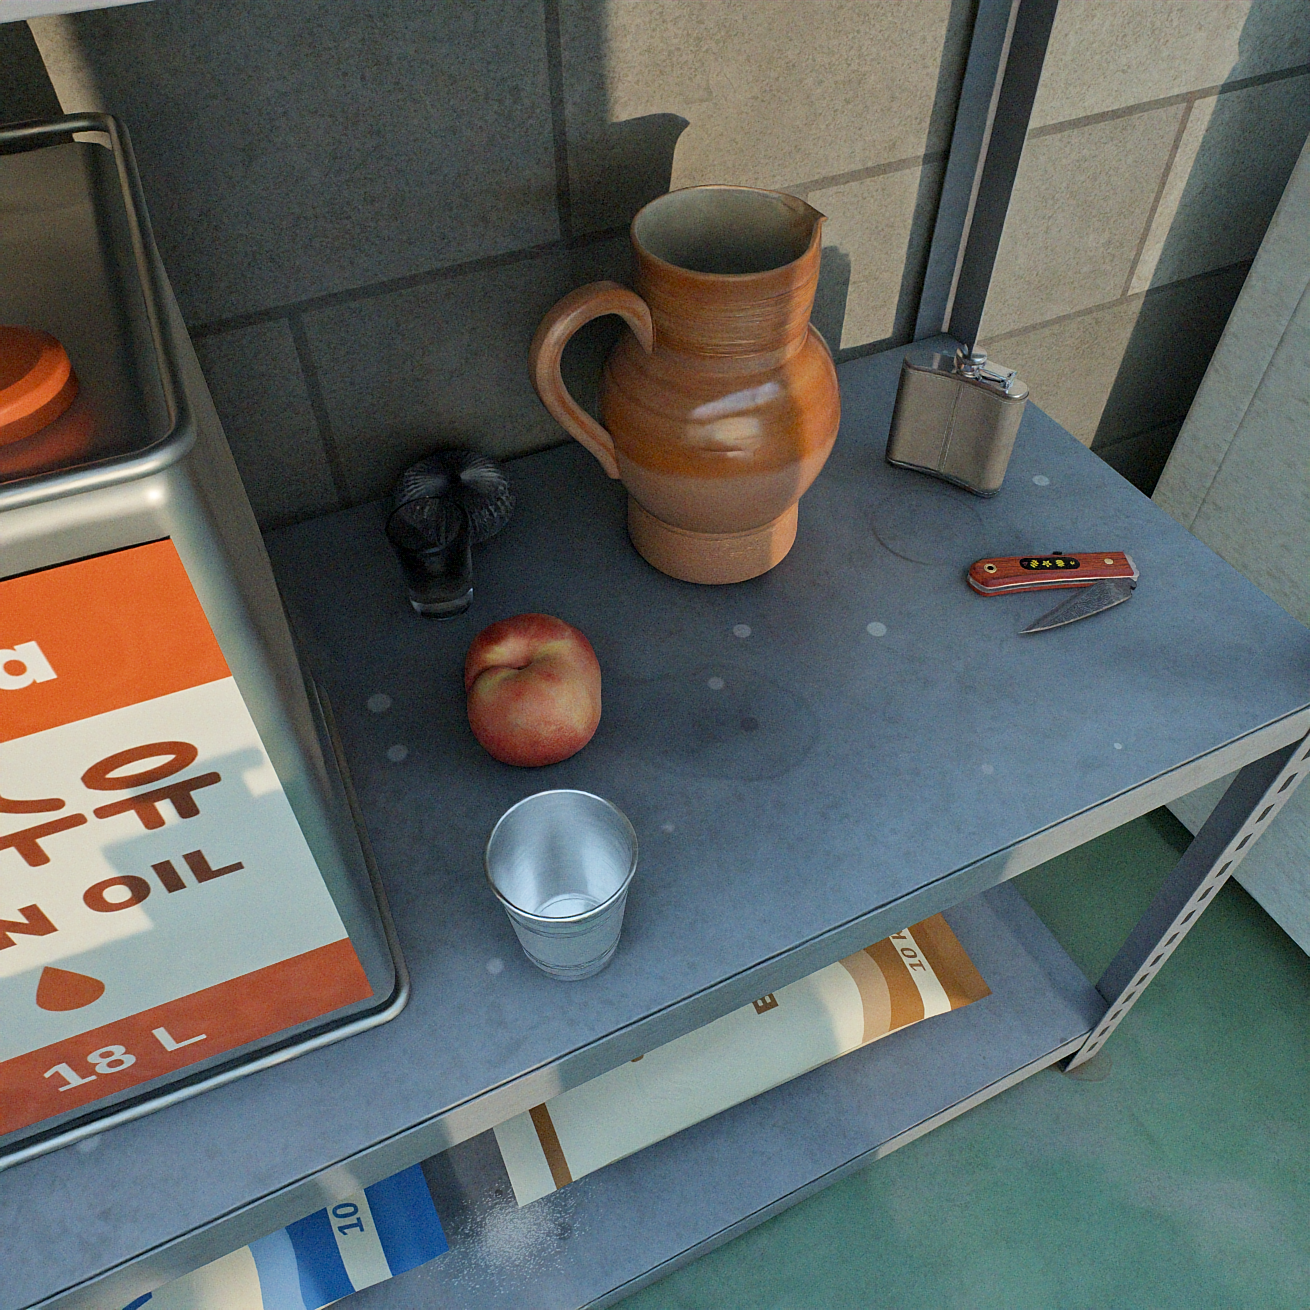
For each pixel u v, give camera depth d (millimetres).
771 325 637
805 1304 1043
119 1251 498
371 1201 946
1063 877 1350
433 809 658
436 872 629
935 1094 1070
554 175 752
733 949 596
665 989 581
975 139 873
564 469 873
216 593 343
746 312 624
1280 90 1010
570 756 658
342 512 839
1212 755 687
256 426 781
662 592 780
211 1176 519
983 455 821
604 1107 970
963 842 641
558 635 646
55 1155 526
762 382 661
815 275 643
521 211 759
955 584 785
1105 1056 1201
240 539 410
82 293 364
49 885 400
